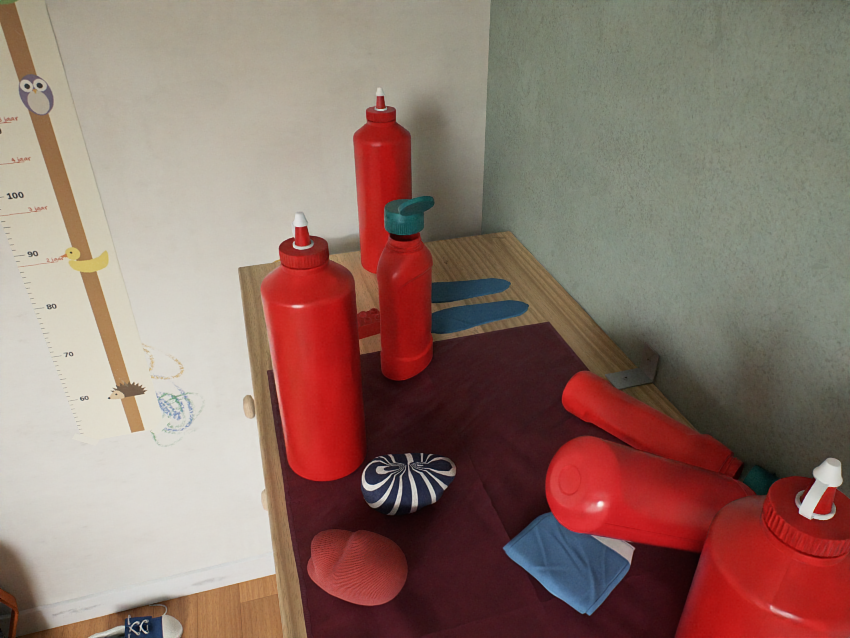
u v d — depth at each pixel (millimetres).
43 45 950
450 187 1249
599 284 897
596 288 907
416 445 713
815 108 524
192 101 1045
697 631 371
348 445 653
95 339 1200
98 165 1054
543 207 1027
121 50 982
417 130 1174
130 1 954
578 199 916
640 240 787
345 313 582
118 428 1308
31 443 1272
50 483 1330
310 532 617
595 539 587
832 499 318
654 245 762
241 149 1104
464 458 696
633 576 576
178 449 1376
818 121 524
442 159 1215
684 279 718
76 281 1136
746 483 605
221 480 1451
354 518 631
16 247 1080
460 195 1263
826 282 540
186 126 1062
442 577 576
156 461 1376
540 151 1006
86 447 1311
